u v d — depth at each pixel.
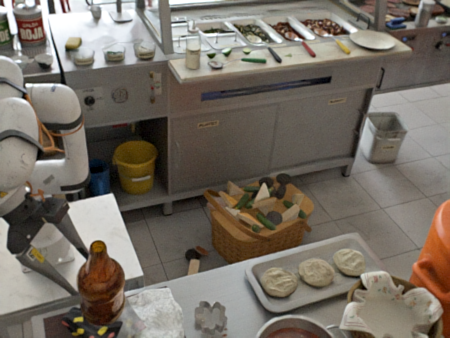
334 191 2.933
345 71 2.531
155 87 2.175
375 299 1.226
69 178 1.128
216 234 2.402
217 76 2.049
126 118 2.217
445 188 3.020
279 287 1.231
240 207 2.319
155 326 1.104
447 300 1.213
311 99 2.604
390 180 3.051
